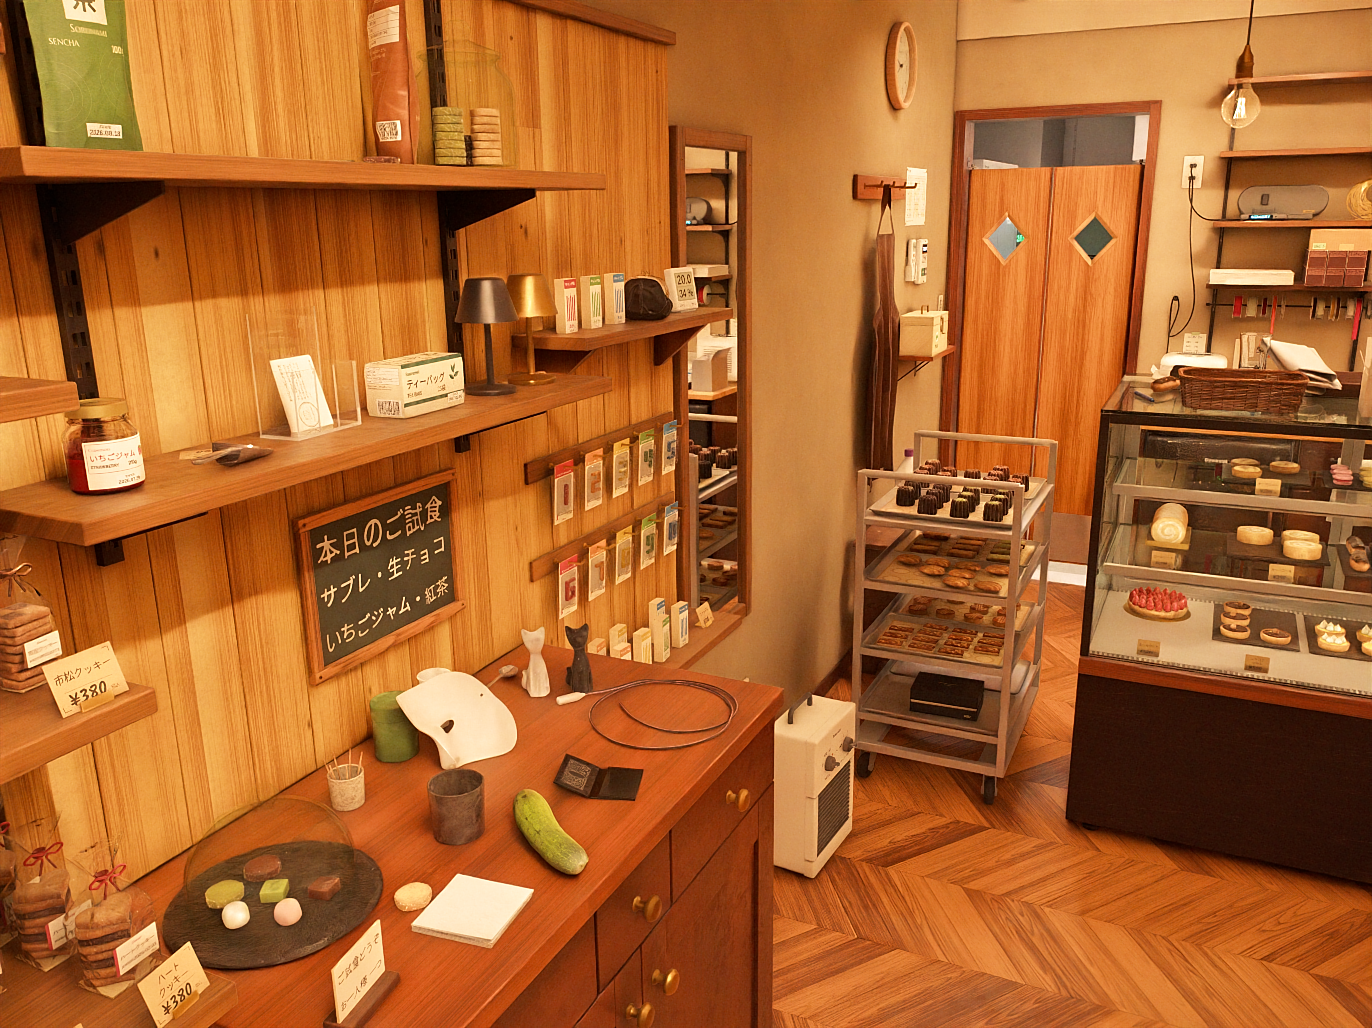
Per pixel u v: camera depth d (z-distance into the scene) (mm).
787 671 3430
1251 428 2499
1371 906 2611
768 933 1912
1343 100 4011
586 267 2082
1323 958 2433
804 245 3176
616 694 1791
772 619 3259
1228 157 4065
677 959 1579
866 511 3082
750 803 1762
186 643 1335
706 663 2846
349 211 1505
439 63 1622
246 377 1375
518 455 1943
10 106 1079
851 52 3371
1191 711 2707
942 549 3379
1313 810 2638
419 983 1123
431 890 1264
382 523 1622
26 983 1027
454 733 1589
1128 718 2780
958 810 3052
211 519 1349
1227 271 4129
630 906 1402
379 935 1111
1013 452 4903
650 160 2264
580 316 2081
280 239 1401
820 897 2674
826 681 3783
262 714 1457
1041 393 4788
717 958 1723
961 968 2417
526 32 1835
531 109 1871
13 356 1108
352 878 1288
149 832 1315
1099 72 4336
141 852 1308
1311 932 2521
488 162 1541
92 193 1092
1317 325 4219
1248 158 4185
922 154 4233
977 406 4924
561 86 1945
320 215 1458
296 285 1433
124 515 1015
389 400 1453
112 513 1006
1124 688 2766
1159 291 4432
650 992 1486
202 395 1319
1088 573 2739
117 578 1240
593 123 2052
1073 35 4344
